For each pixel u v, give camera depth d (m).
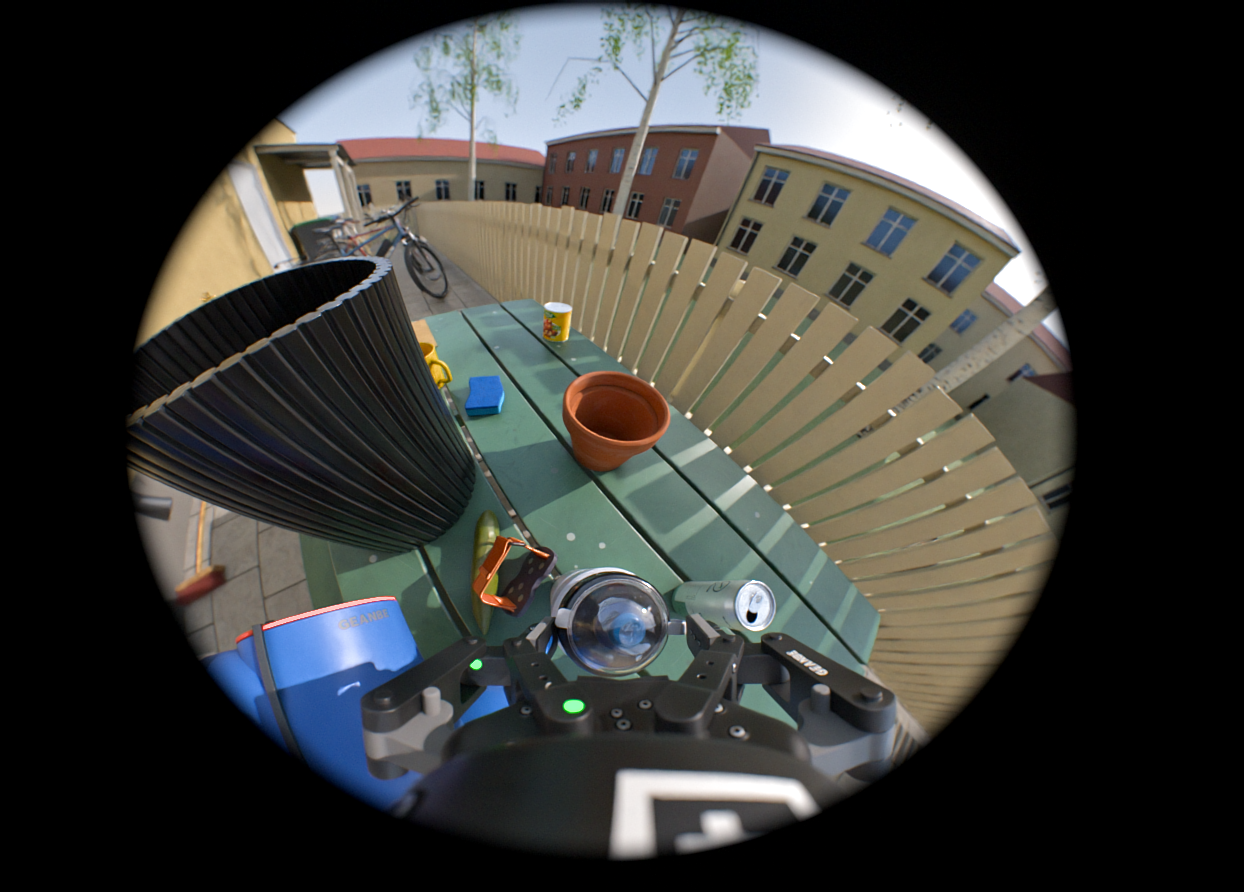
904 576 0.465
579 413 0.384
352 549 0.233
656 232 0.712
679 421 0.527
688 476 0.435
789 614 0.282
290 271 0.116
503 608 0.225
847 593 0.311
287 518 0.099
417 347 0.177
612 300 1.062
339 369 0.093
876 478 0.510
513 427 0.429
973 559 0.275
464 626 0.233
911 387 0.370
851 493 0.589
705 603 0.212
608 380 0.376
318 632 0.065
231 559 0.424
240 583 0.395
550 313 0.569
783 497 0.817
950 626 0.303
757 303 0.605
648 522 0.362
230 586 0.363
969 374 0.996
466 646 0.066
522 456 0.395
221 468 0.052
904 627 0.458
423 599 0.225
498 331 0.632
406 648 0.101
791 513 0.809
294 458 0.084
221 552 0.413
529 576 0.251
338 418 0.104
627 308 1.019
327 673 0.053
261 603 0.400
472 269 2.424
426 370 0.199
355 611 0.090
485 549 0.260
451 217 2.285
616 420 0.429
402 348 0.146
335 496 0.120
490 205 1.443
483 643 0.071
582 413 0.394
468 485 0.315
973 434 0.267
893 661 0.491
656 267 0.799
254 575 0.446
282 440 0.075
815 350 0.539
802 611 0.286
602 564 0.307
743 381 0.771
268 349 0.055
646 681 0.052
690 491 0.413
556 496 0.362
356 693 0.055
